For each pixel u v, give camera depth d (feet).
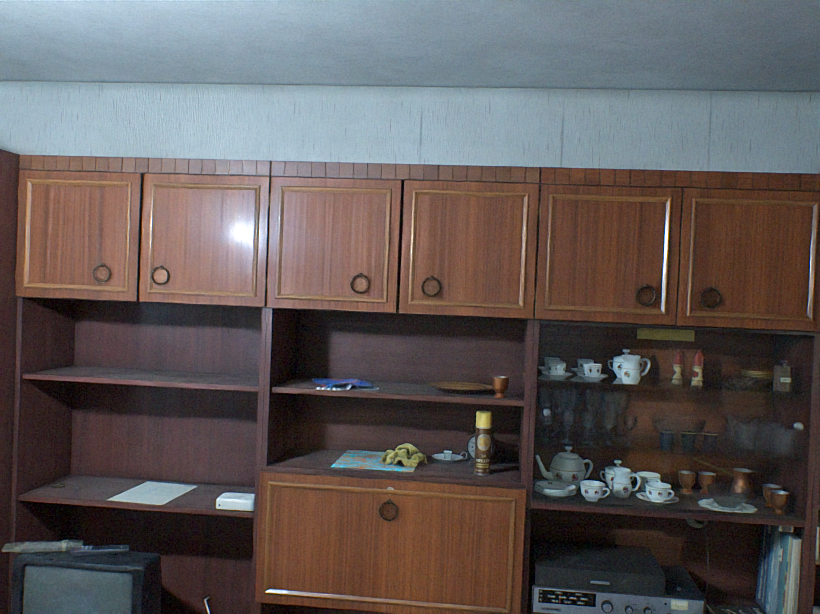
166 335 10.634
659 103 9.966
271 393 9.337
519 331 10.126
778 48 8.173
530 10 7.382
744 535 9.861
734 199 8.574
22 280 9.489
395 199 8.990
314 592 9.155
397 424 10.312
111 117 10.747
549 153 10.122
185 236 9.263
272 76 10.080
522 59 8.917
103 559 8.968
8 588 9.633
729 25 7.560
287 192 9.124
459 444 10.229
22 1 7.706
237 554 10.569
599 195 8.731
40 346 9.979
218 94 10.581
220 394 10.564
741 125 9.863
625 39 8.089
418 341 10.268
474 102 10.216
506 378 9.153
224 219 9.209
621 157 10.026
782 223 8.540
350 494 9.093
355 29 8.126
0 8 7.935
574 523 10.084
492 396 9.305
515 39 8.233
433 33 8.150
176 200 9.268
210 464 10.593
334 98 10.412
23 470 9.734
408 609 9.039
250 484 10.537
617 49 8.422
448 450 10.245
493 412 10.176
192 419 10.611
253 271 9.171
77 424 10.788
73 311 10.711
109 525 10.758
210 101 10.594
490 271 8.885
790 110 9.798
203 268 9.245
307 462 9.561
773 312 8.563
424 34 8.194
